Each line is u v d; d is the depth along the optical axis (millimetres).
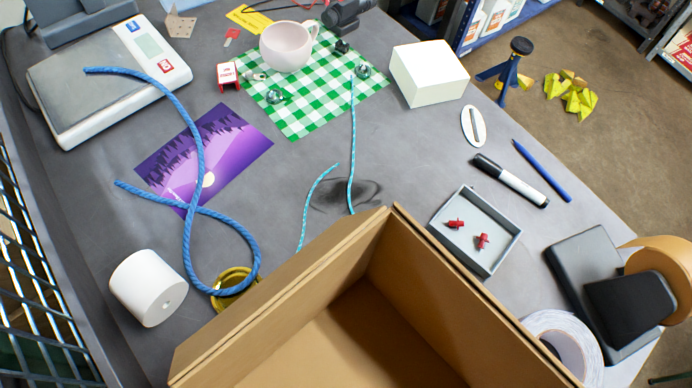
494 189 599
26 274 417
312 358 457
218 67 642
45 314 969
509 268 538
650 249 406
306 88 663
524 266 541
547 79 1999
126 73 590
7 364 397
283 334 407
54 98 563
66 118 546
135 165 565
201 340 315
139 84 588
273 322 325
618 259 532
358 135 626
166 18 669
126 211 529
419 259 354
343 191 574
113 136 586
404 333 480
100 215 522
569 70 2109
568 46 2219
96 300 435
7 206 480
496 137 650
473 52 2089
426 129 644
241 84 656
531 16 2171
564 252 531
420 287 391
